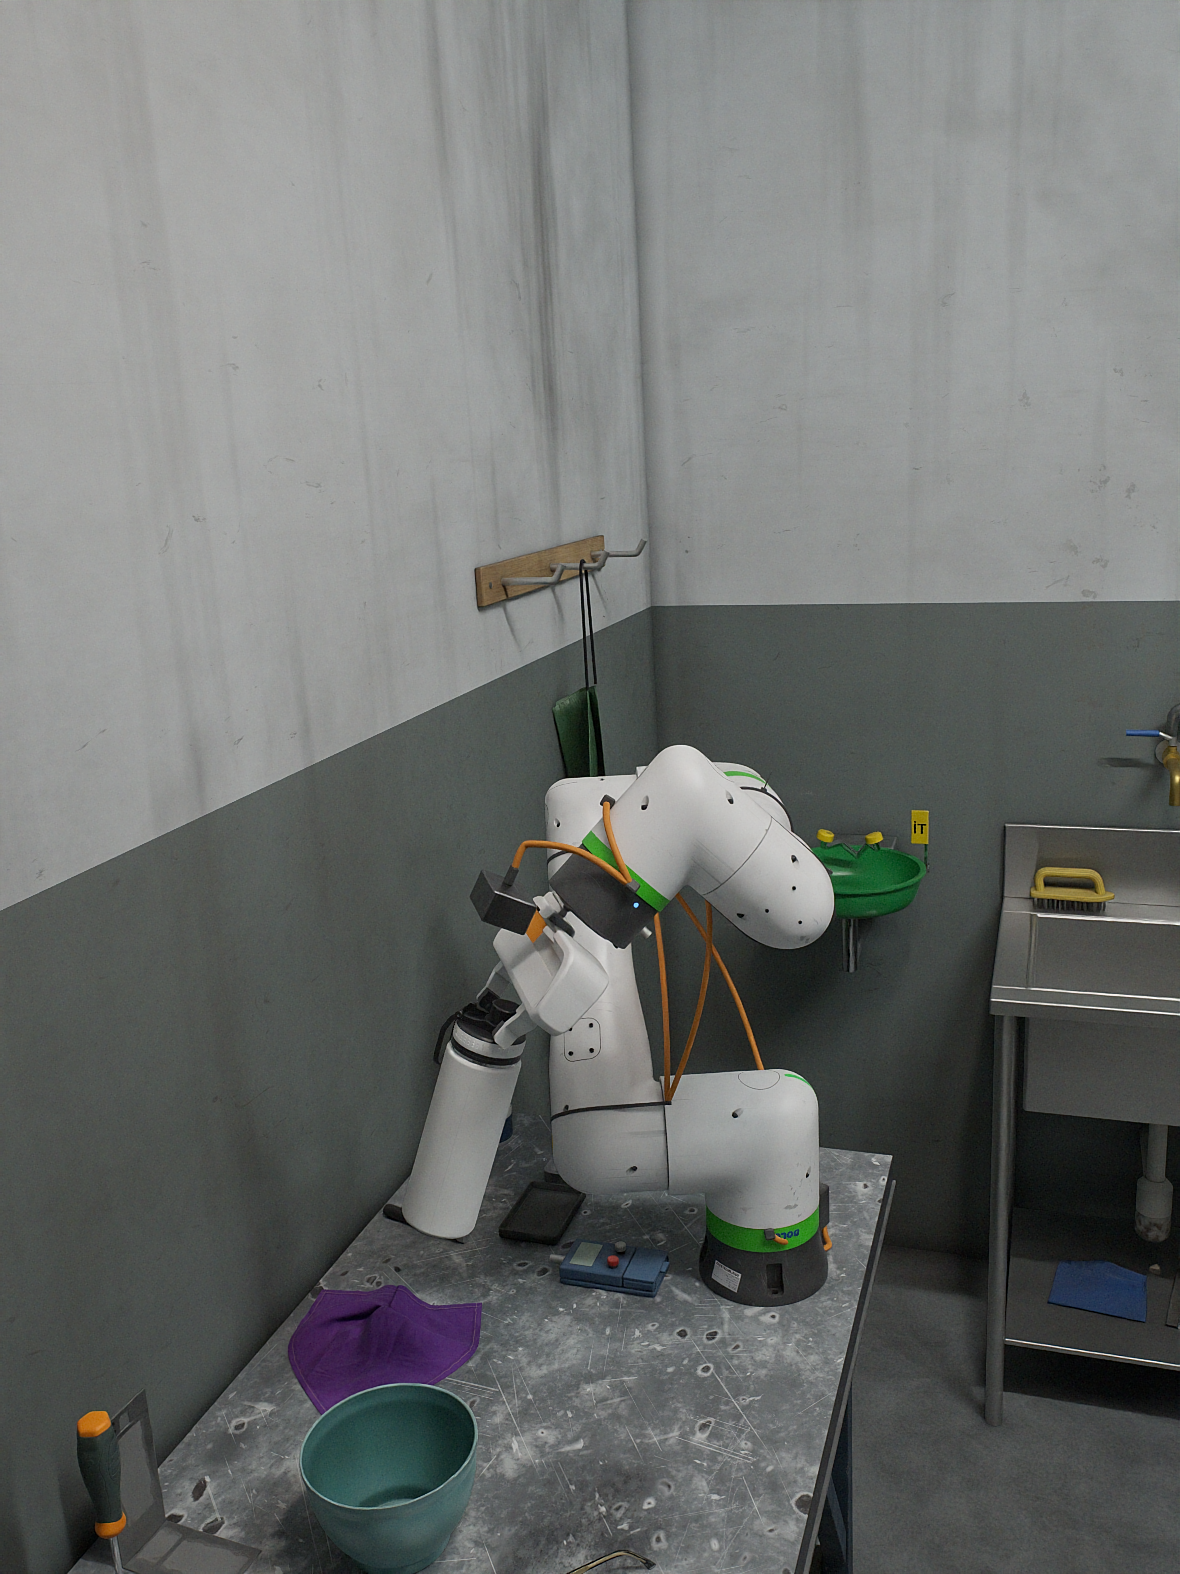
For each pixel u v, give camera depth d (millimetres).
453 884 2033
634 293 2778
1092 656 2713
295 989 1616
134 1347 1349
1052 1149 3003
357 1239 1755
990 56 2501
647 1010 3043
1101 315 2553
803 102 2619
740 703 2965
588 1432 1394
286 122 1535
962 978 2967
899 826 2924
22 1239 1196
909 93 2558
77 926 1250
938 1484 2466
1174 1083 2376
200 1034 1437
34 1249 1210
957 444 2690
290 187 1548
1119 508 2628
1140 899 2791
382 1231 1770
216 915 1458
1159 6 2400
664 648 2987
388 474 1795
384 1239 1752
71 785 1236
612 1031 1595
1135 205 2489
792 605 2874
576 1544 1254
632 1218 1770
